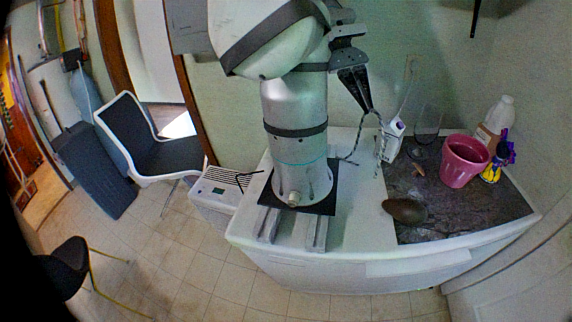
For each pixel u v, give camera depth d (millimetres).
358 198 423
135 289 414
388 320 515
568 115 245
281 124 279
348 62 412
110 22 702
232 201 678
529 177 364
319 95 279
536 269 200
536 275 187
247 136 906
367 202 410
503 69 527
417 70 643
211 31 157
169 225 910
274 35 146
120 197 859
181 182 1301
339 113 793
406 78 686
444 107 734
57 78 544
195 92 808
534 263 220
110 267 434
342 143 633
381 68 683
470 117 744
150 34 1033
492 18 524
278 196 371
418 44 623
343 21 404
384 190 441
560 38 255
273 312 565
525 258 264
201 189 713
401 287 529
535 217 255
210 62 726
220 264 765
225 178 797
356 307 602
